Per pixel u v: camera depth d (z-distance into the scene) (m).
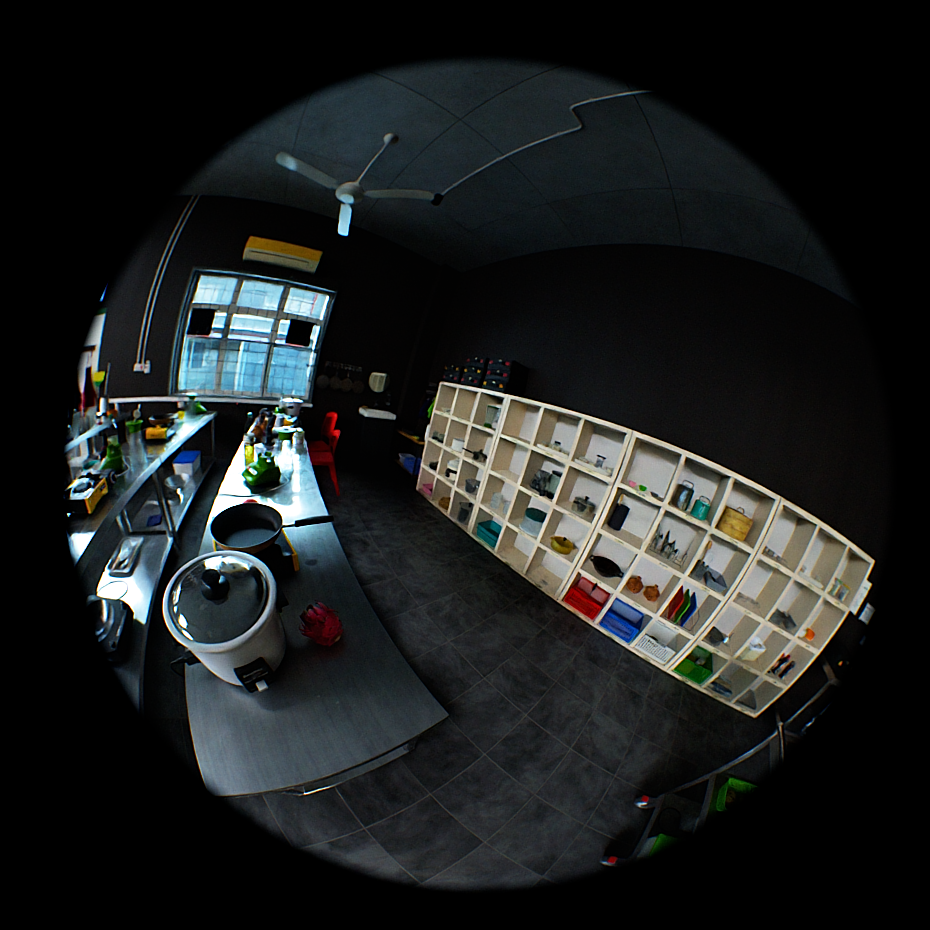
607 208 1.141
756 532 0.911
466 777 0.510
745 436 1.104
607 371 1.916
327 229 1.748
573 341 2.122
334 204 1.405
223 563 0.298
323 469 3.162
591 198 1.094
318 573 0.646
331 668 0.381
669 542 1.557
